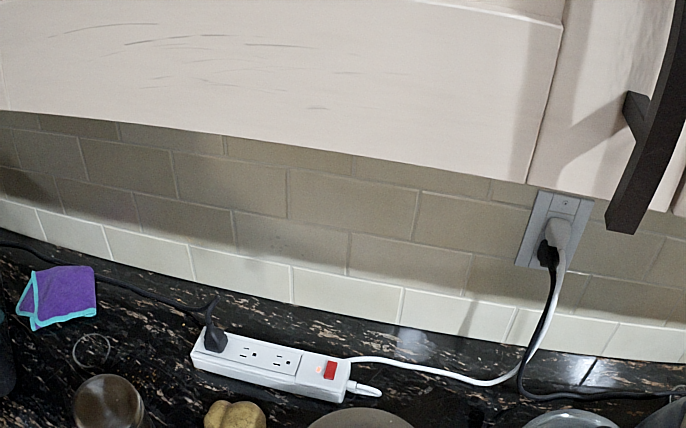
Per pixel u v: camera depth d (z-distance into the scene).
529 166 0.185
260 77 0.186
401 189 0.602
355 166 0.598
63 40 0.191
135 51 0.189
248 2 0.168
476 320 0.710
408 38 0.165
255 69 0.184
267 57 0.180
